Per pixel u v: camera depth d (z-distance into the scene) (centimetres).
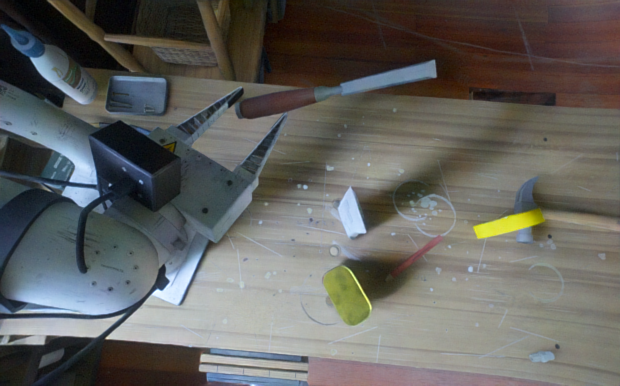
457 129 76.6
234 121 76.7
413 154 75.5
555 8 173.9
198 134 42.5
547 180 74.5
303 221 72.5
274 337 68.0
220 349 68.0
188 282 69.2
